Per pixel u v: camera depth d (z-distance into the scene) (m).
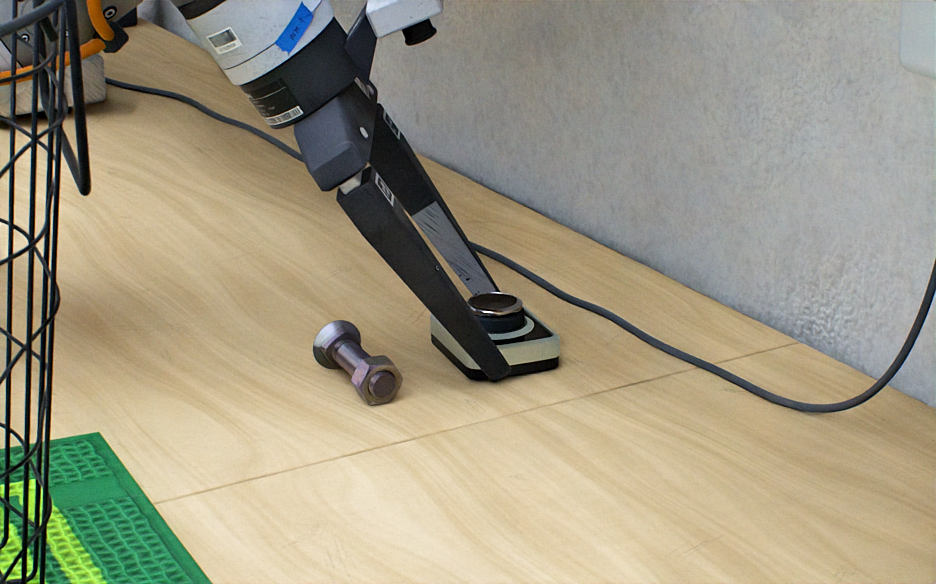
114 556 1.024
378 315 1.303
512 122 1.500
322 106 1.164
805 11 1.227
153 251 1.404
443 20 1.550
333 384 1.211
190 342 1.267
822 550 1.032
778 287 1.293
